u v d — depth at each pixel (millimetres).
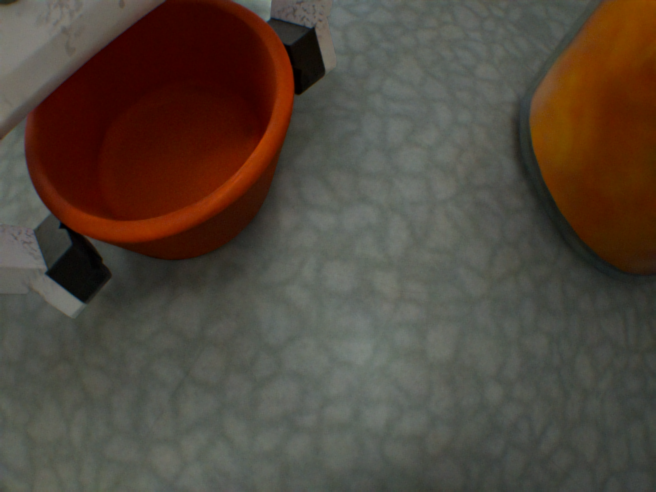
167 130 118
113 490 94
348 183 124
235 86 117
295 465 100
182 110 120
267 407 104
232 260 114
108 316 107
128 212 110
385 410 106
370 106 133
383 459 102
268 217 119
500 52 147
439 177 127
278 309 112
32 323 104
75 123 98
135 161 114
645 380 113
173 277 112
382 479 101
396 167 127
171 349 106
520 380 111
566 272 122
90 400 100
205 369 105
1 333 102
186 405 102
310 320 111
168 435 100
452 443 105
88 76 97
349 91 134
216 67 114
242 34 98
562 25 158
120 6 56
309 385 107
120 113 115
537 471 103
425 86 137
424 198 125
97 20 54
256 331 109
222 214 83
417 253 119
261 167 82
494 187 128
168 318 108
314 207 121
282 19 104
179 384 104
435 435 105
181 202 112
